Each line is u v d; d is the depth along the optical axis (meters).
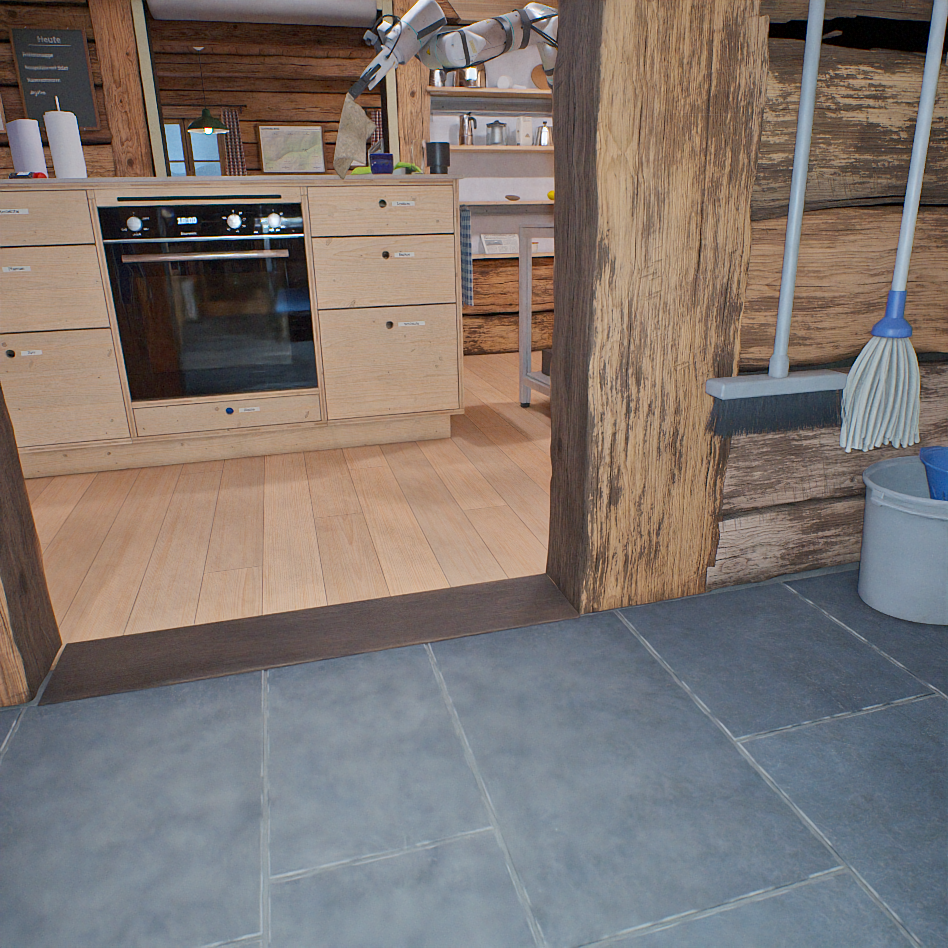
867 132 1.303
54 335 2.192
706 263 1.300
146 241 2.221
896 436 1.398
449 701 1.215
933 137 1.345
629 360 1.319
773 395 1.308
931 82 1.213
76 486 2.263
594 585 1.455
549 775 1.043
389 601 1.526
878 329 1.351
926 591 1.378
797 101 1.250
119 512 2.047
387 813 0.980
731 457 1.452
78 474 2.375
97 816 0.981
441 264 2.440
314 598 1.553
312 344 2.409
